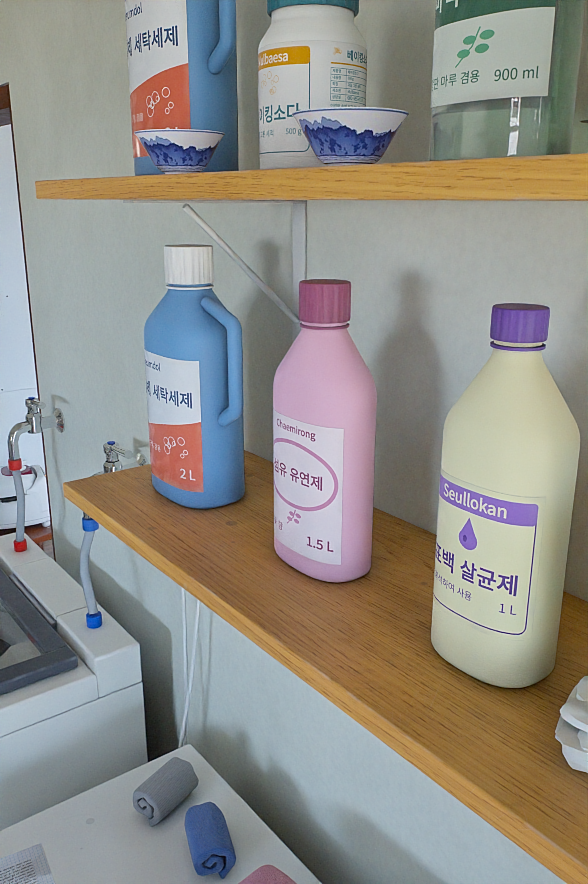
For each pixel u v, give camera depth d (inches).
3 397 147.30
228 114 30.89
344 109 20.02
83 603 58.66
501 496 20.64
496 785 18.61
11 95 62.64
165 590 55.84
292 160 24.88
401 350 32.42
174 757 45.89
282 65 24.19
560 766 19.24
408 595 27.55
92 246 55.32
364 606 26.79
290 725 45.16
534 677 22.17
